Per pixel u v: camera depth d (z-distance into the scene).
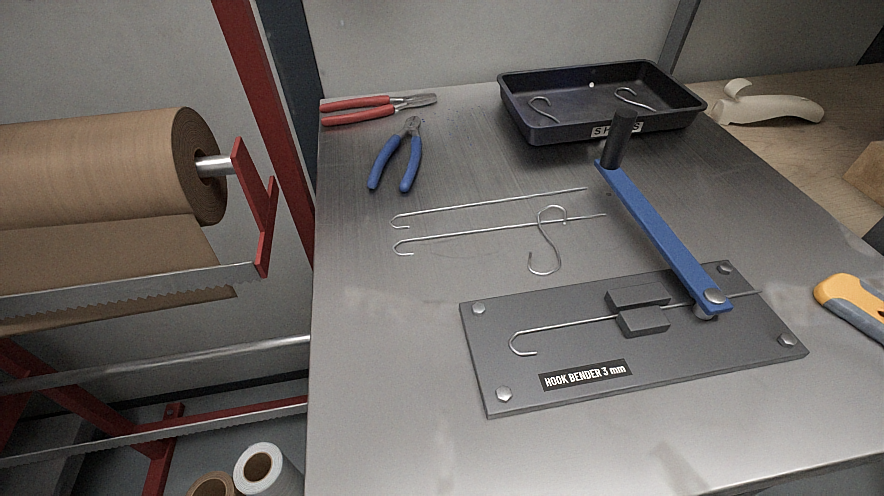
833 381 0.317
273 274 0.939
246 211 0.803
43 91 0.592
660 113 0.529
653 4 0.662
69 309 0.451
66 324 0.462
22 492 0.900
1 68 0.563
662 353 0.325
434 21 0.620
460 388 0.318
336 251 0.420
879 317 0.341
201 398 1.245
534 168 0.511
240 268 0.442
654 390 0.315
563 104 0.616
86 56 0.571
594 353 0.326
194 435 1.171
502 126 0.580
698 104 0.552
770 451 0.284
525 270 0.399
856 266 0.395
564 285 0.385
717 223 0.439
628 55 0.716
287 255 0.905
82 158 0.370
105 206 0.383
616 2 0.649
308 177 0.774
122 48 0.572
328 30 0.603
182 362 0.663
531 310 0.355
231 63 0.611
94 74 0.588
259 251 0.456
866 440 0.287
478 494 0.269
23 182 0.365
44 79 0.581
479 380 0.312
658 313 0.336
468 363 0.333
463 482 0.274
